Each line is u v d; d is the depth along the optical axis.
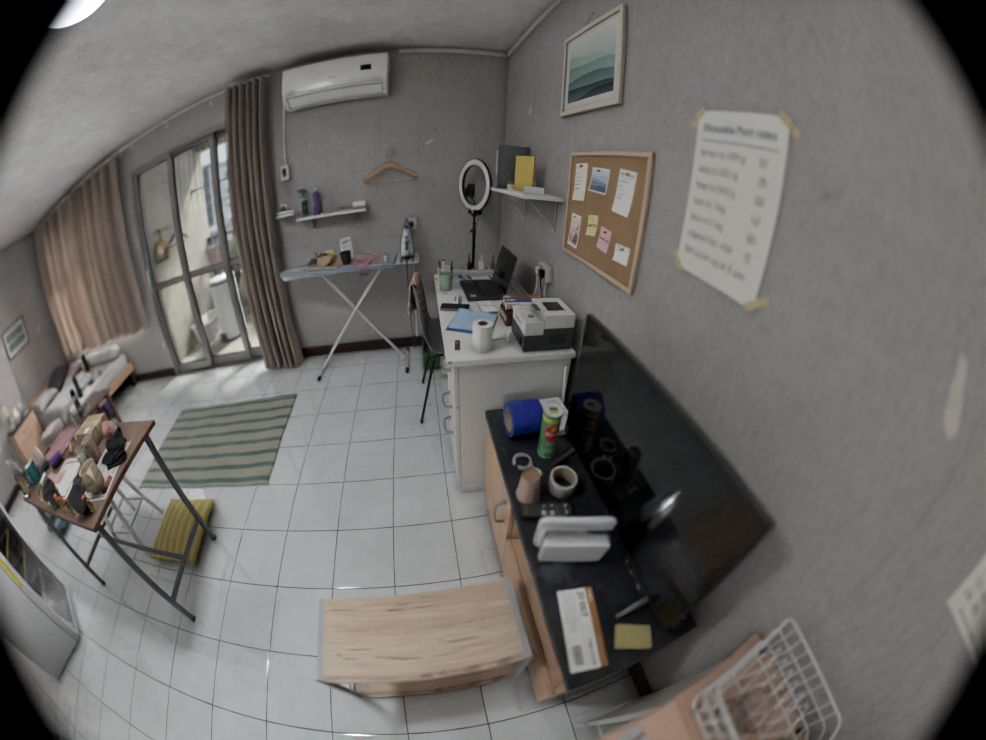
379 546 1.337
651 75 0.615
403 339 2.793
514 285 1.963
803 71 0.212
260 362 2.522
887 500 0.199
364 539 1.354
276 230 1.928
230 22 0.563
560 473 1.029
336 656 0.645
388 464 1.749
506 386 1.337
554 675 0.719
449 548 1.370
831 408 0.336
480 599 0.853
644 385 0.673
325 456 1.741
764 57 0.277
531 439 1.186
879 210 0.181
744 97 0.374
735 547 0.402
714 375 0.640
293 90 1.376
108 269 1.313
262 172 1.604
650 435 0.659
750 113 0.374
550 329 1.258
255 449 1.690
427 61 1.658
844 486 0.296
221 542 1.141
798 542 0.381
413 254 2.225
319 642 0.665
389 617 0.775
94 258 1.148
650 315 0.866
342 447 1.815
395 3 0.945
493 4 1.033
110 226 1.154
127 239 1.403
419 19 1.164
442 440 1.937
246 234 1.808
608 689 0.853
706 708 0.291
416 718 0.758
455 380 1.266
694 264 0.656
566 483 1.023
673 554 0.566
